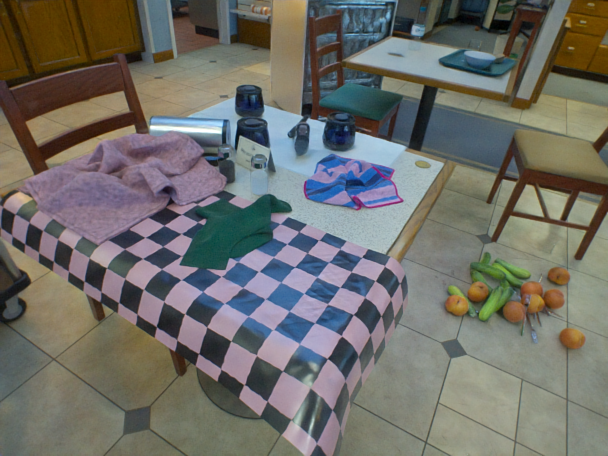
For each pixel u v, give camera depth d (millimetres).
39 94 998
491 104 3794
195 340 566
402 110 3461
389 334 659
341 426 525
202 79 3728
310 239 722
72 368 1274
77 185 695
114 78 1166
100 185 703
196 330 565
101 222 705
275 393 503
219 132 904
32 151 995
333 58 2781
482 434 1203
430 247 1928
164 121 900
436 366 1387
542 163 1700
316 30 2012
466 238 2011
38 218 711
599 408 1301
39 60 3133
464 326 1543
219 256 661
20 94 950
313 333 547
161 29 3962
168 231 709
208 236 697
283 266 658
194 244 679
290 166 939
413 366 1380
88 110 2947
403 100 3682
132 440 1113
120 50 3722
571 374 1401
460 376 1361
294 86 2883
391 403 1263
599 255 1981
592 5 4463
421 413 1243
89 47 3447
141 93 3313
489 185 2482
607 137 1882
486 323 1560
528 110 3738
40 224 705
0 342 1328
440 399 1286
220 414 1192
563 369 1415
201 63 4152
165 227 718
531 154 1755
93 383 1239
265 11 4460
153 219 734
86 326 1408
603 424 1257
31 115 991
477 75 1755
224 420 1179
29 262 1640
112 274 632
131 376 1268
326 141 1024
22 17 2914
